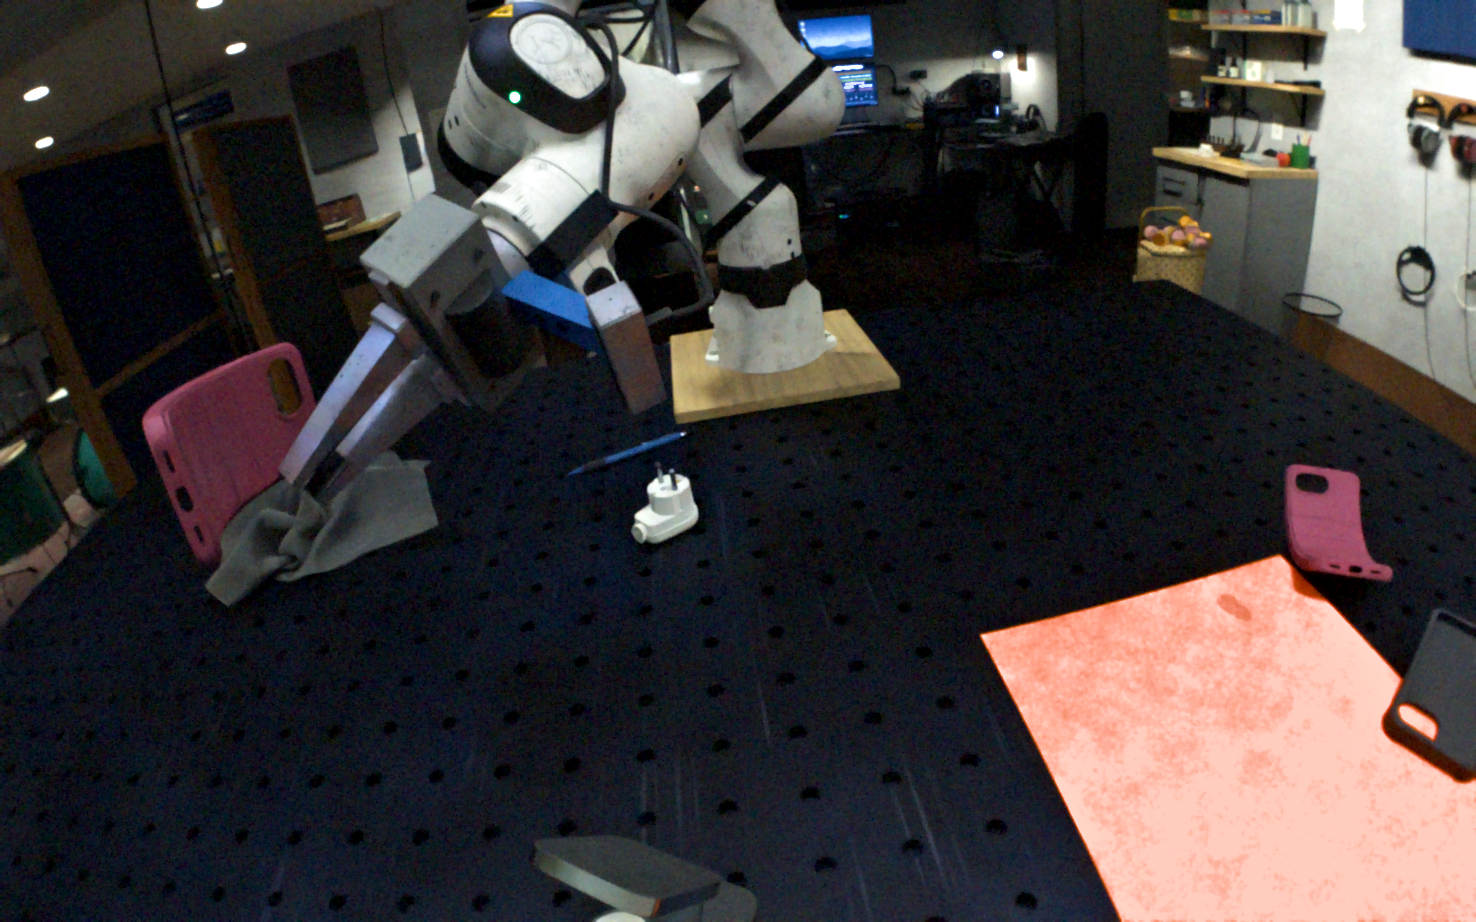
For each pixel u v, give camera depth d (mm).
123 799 422
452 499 780
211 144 2173
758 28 708
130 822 403
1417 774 296
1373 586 437
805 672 491
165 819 408
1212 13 2341
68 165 1441
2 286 4095
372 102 4354
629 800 415
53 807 408
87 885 347
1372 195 1909
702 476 747
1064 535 574
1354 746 331
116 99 3553
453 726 497
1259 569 488
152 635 614
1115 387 792
